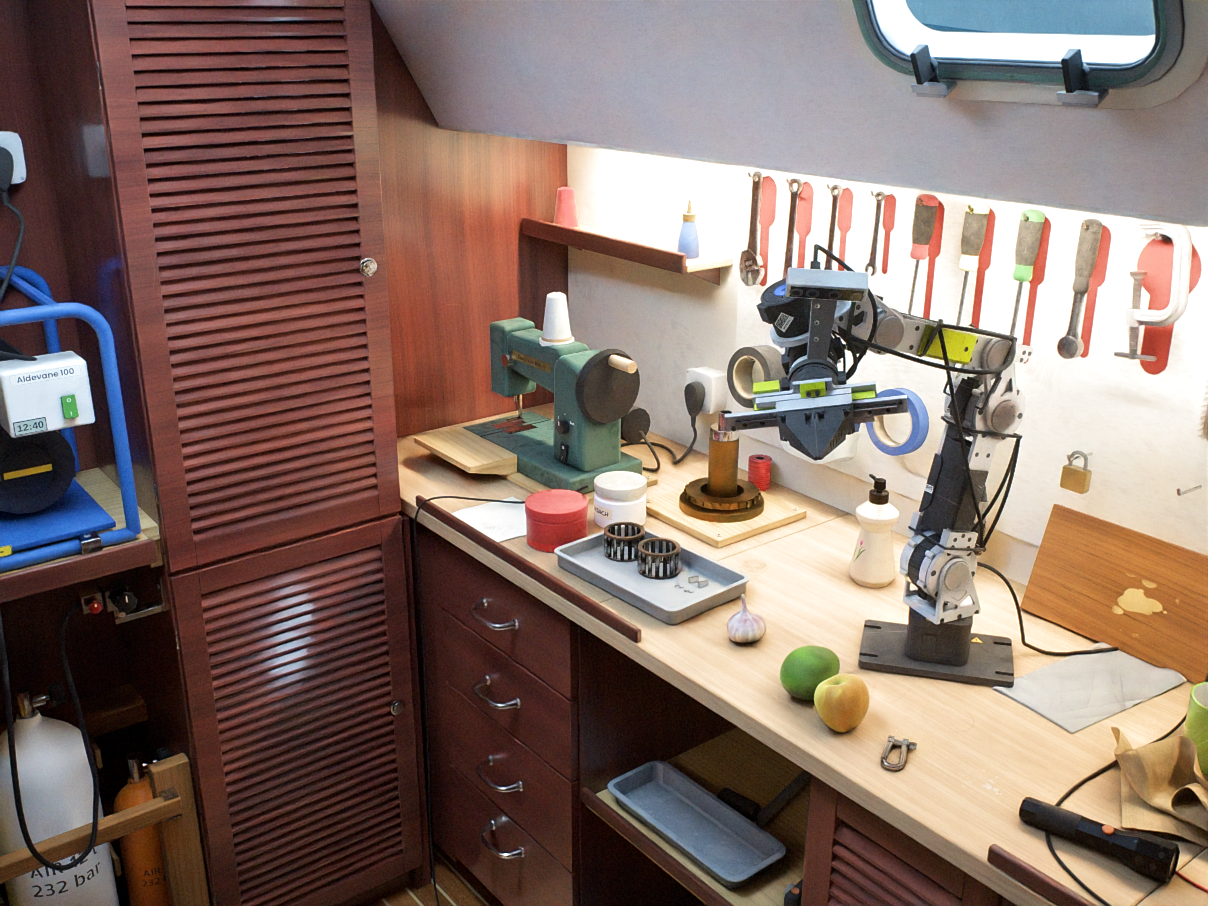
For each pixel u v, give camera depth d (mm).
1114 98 1292
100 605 1921
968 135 1480
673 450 2499
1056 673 1654
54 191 2013
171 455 1902
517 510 2190
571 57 1944
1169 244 1595
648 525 2134
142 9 1699
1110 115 1318
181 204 1802
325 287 1997
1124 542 1720
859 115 1586
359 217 1988
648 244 2418
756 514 2131
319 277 1982
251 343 1938
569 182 2650
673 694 2112
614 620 1764
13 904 2087
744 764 2140
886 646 1702
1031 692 1608
